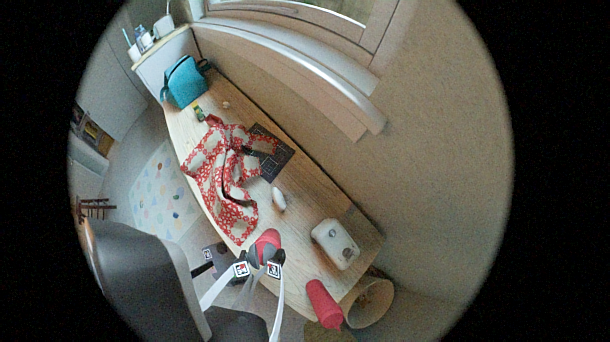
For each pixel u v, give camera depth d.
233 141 0.410
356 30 0.166
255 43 0.223
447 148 0.100
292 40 0.222
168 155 1.017
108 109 0.525
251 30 0.244
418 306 0.275
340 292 0.294
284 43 0.216
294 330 0.593
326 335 0.406
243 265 0.135
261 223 0.362
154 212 0.807
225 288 0.701
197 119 0.467
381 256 0.516
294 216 0.376
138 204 0.787
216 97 0.512
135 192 0.820
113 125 0.726
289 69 0.247
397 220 0.281
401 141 0.171
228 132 0.433
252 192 0.391
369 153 0.249
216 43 0.381
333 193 0.407
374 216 0.370
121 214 0.675
